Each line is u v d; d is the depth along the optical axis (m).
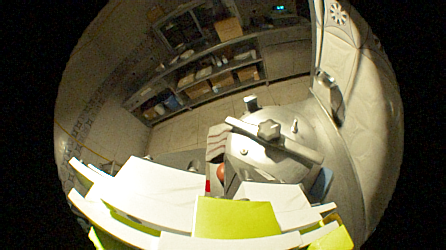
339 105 0.306
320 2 0.107
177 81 1.865
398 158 0.066
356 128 0.239
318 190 0.300
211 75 1.602
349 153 0.272
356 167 0.249
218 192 0.448
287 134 0.286
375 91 0.130
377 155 0.150
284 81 1.788
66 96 0.568
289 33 1.082
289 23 1.044
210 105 2.073
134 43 1.344
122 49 1.336
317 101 0.420
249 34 1.135
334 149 0.360
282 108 0.339
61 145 0.475
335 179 0.310
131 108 1.804
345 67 0.212
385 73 0.077
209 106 2.068
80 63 0.726
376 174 0.147
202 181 0.056
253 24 1.277
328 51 0.254
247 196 0.055
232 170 0.087
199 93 1.986
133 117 2.002
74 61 0.566
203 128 1.849
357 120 0.228
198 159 0.086
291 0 0.998
